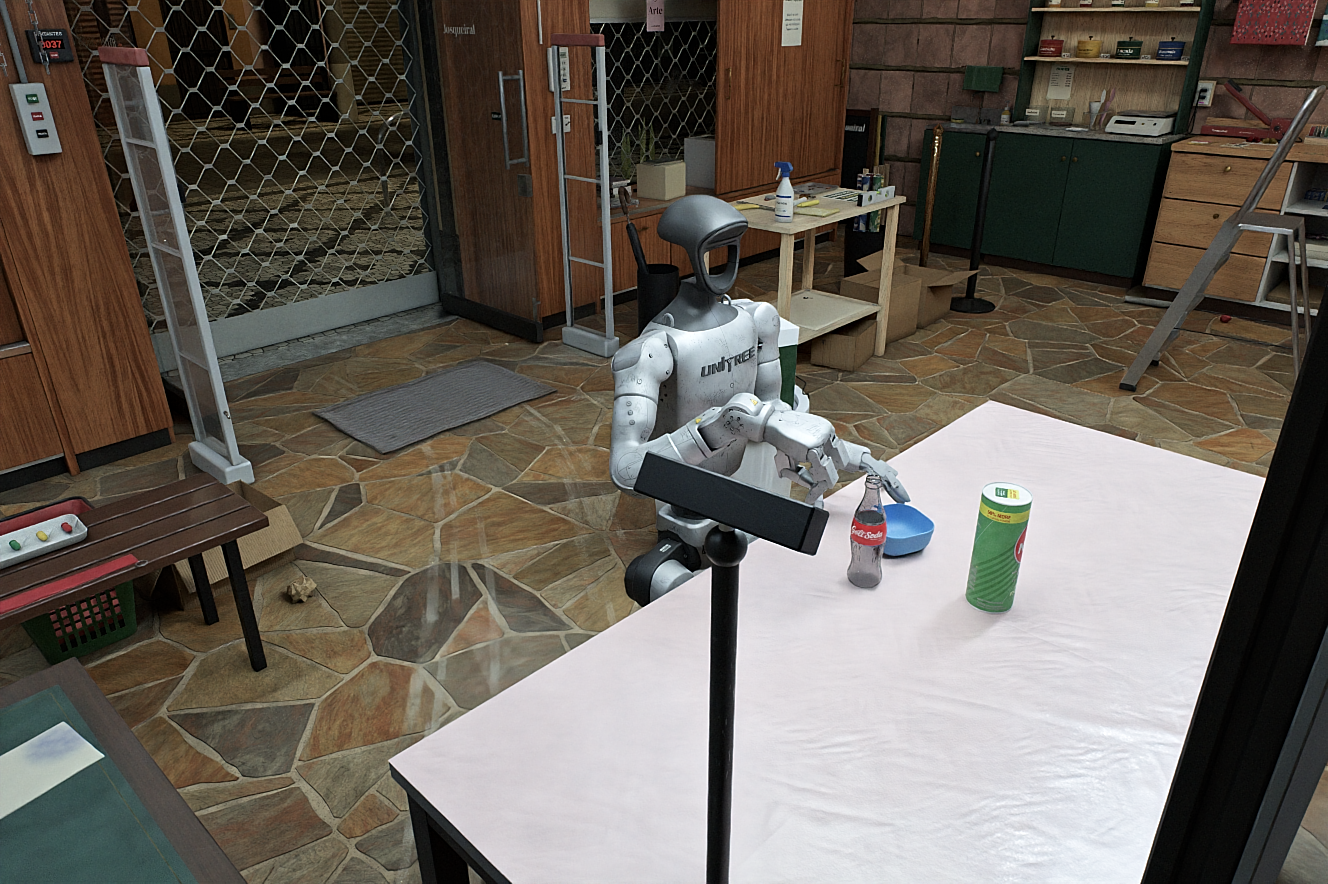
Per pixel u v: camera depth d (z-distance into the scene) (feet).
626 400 4.516
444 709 7.531
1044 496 5.269
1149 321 16.683
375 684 7.816
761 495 1.768
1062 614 4.245
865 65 22.316
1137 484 5.394
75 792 3.434
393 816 6.535
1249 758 1.132
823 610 4.284
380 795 6.719
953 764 3.408
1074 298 18.024
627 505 10.608
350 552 9.737
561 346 15.632
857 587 4.453
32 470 11.159
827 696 3.749
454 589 9.089
